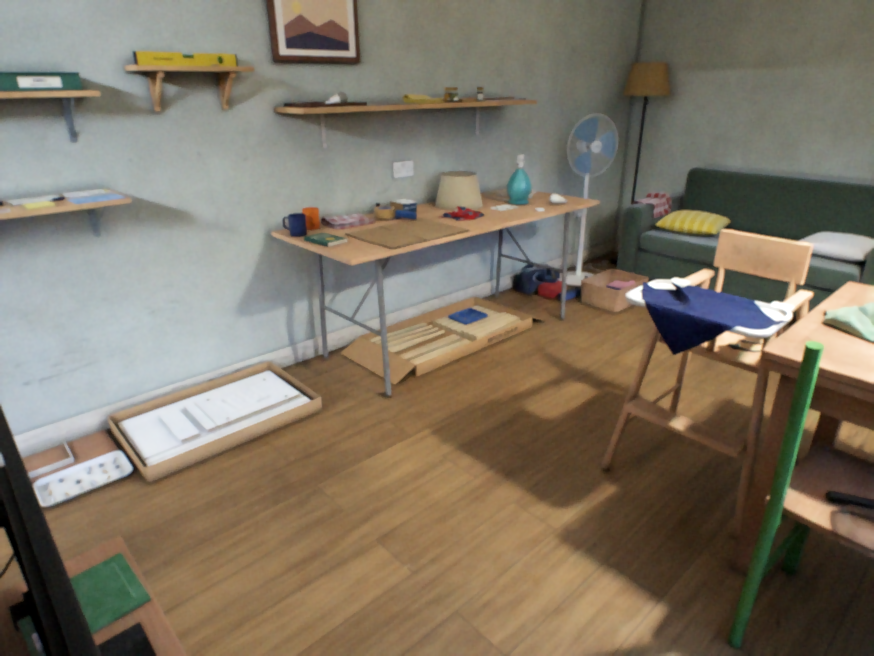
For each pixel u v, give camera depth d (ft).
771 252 6.420
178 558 5.951
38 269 7.091
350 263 7.523
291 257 9.462
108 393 8.091
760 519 5.428
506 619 5.252
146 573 5.771
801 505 4.500
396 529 6.320
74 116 6.892
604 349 10.542
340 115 9.325
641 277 12.880
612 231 16.256
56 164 6.907
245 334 9.292
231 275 8.838
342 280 10.305
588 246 15.617
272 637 5.095
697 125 13.955
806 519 4.376
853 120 11.675
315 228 9.093
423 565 5.846
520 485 6.998
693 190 13.647
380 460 7.478
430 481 7.078
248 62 8.095
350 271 10.369
